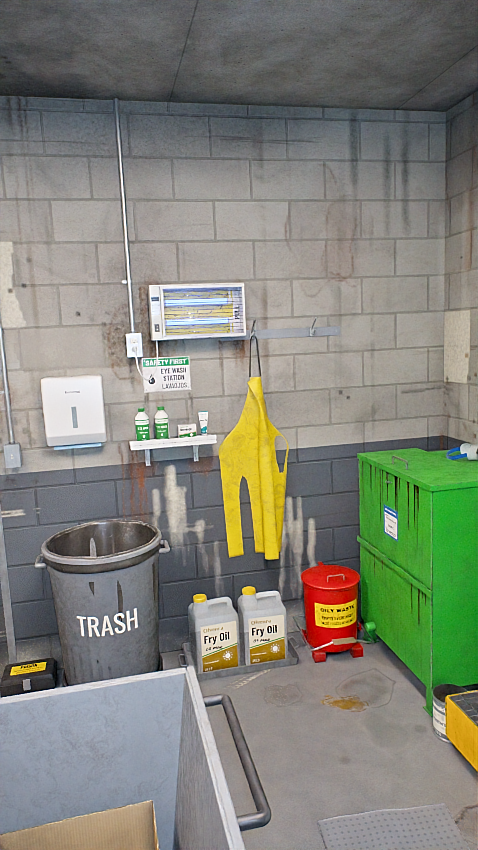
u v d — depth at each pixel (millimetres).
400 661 3181
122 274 3044
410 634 2851
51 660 3182
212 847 1210
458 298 3317
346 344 3361
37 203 2912
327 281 3286
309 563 3499
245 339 3226
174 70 2631
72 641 2739
